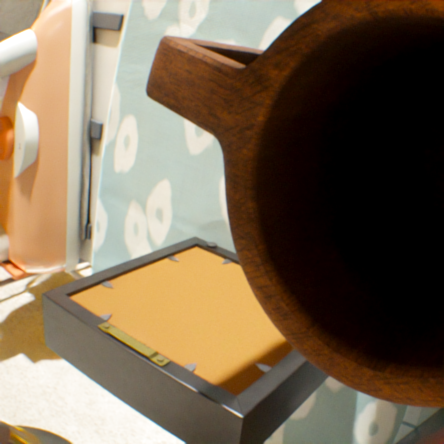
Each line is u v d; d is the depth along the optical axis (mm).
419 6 104
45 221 417
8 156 383
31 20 1521
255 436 231
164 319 271
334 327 143
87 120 417
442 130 268
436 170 275
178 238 387
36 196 403
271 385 234
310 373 273
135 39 357
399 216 253
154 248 402
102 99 415
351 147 213
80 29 385
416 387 123
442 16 103
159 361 230
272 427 249
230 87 135
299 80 136
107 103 414
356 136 216
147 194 390
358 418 356
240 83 133
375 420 350
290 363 254
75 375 484
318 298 151
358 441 361
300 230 164
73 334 253
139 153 384
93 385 480
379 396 130
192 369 235
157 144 373
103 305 268
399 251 231
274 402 238
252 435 227
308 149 170
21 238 412
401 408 337
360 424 356
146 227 400
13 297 563
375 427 351
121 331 242
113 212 414
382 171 250
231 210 144
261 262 143
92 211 457
